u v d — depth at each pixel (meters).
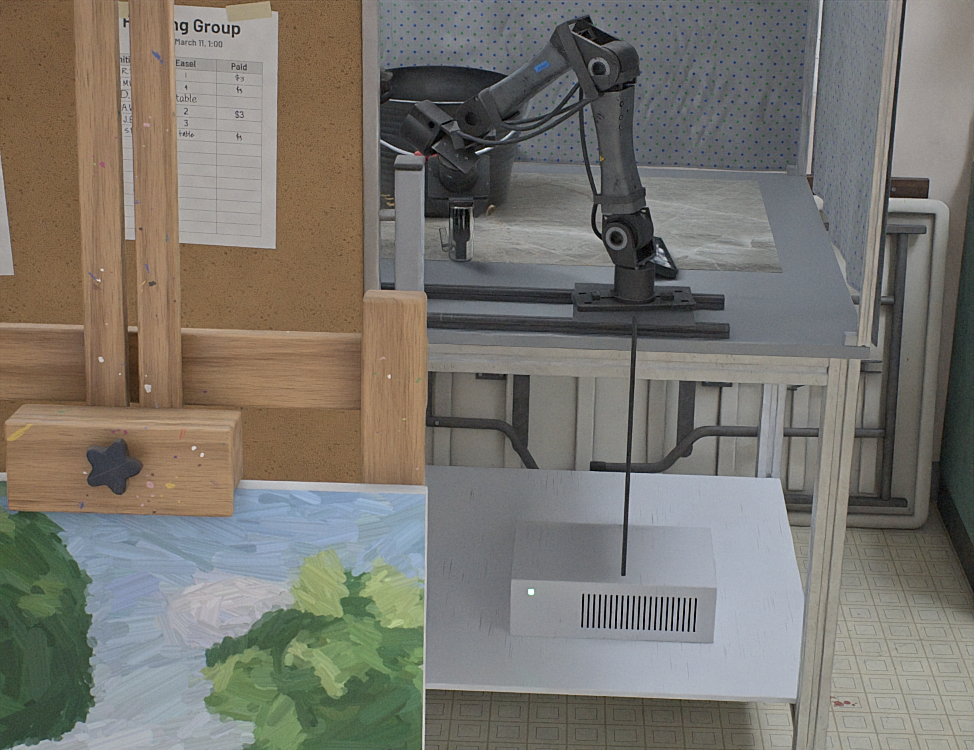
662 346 2.908
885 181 2.805
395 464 1.456
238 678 1.481
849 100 3.291
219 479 1.406
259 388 1.477
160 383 1.441
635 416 4.338
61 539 1.453
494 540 3.722
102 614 1.468
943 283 4.248
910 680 3.721
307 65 2.124
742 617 3.452
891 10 2.714
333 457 2.295
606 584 3.321
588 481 4.000
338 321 2.233
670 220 3.514
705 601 3.327
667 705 3.607
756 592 3.545
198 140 2.156
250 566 1.457
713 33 3.782
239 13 2.103
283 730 1.492
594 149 3.869
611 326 2.912
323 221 2.189
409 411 1.445
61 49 2.121
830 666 3.109
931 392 4.299
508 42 3.796
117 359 1.437
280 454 2.295
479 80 3.659
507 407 4.325
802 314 3.033
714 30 3.779
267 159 2.163
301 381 1.475
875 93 3.014
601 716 3.563
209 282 2.217
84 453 1.402
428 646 3.320
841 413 2.961
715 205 3.619
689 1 3.764
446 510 3.846
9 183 2.178
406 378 1.438
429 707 3.577
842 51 3.454
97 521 1.449
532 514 3.839
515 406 4.271
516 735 3.493
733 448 4.340
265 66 2.125
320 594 1.462
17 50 2.123
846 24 3.426
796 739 3.162
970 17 4.120
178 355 1.437
